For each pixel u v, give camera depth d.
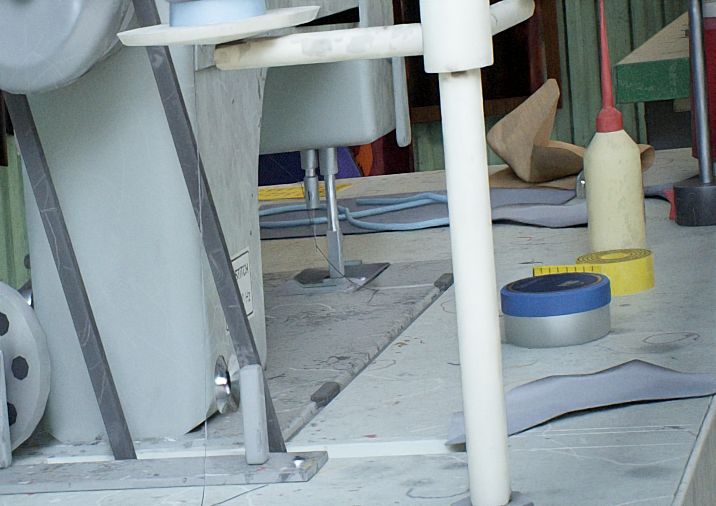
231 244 1.126
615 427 0.994
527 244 1.529
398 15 4.299
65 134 1.091
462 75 0.828
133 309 1.086
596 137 1.432
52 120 1.092
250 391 0.989
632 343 1.165
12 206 3.490
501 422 0.838
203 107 1.096
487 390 0.835
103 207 1.087
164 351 1.082
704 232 1.481
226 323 1.110
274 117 1.428
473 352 0.835
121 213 1.084
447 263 1.484
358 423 1.067
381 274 1.475
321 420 1.084
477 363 0.835
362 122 1.408
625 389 1.052
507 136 1.854
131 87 1.076
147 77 1.073
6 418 1.051
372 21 1.416
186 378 1.082
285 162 2.943
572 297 1.174
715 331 1.168
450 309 1.328
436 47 0.826
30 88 1.015
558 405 1.030
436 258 1.522
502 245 1.539
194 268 1.080
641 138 4.870
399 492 0.933
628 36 4.870
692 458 0.925
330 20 1.336
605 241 1.425
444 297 1.370
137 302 1.085
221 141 1.120
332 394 1.131
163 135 1.074
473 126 0.830
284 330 1.323
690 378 1.050
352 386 1.151
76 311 1.055
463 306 0.836
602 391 1.056
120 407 1.057
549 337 1.178
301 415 1.096
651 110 2.983
